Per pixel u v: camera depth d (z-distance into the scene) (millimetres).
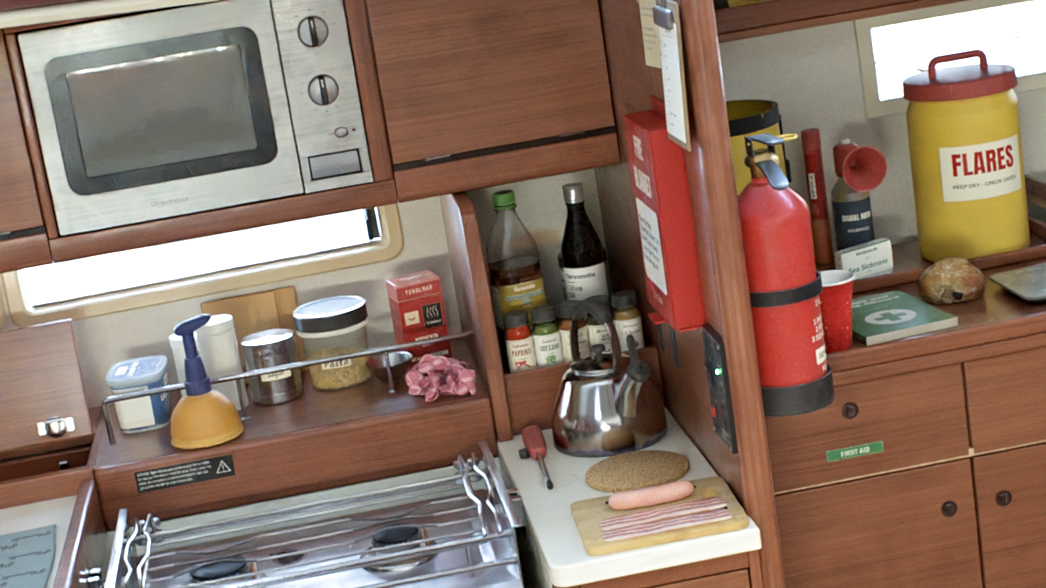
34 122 2899
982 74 3157
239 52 2920
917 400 2776
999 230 3175
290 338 3095
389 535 2685
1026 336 2767
